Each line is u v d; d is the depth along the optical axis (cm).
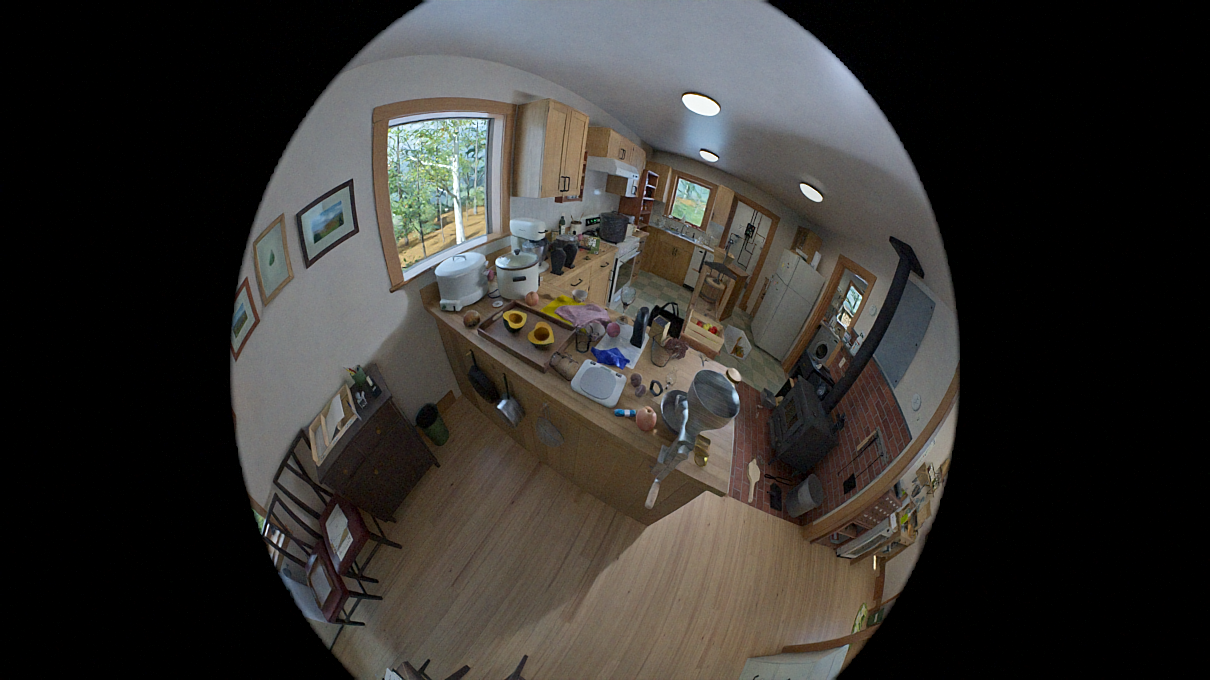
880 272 69.3
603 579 104.3
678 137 199.1
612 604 92.9
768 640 50.5
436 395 150.4
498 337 99.8
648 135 235.0
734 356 281.9
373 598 37.6
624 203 309.9
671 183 353.1
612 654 67.6
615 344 109.5
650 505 62.3
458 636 55.7
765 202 272.8
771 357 309.8
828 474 115.3
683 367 106.0
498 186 125.7
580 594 96.0
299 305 28.1
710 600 91.0
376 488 73.4
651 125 183.4
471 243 133.8
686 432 57.7
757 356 300.7
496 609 78.4
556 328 110.2
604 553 116.5
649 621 84.5
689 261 380.0
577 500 139.3
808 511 121.1
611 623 83.6
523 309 117.7
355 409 65.2
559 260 148.1
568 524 127.0
